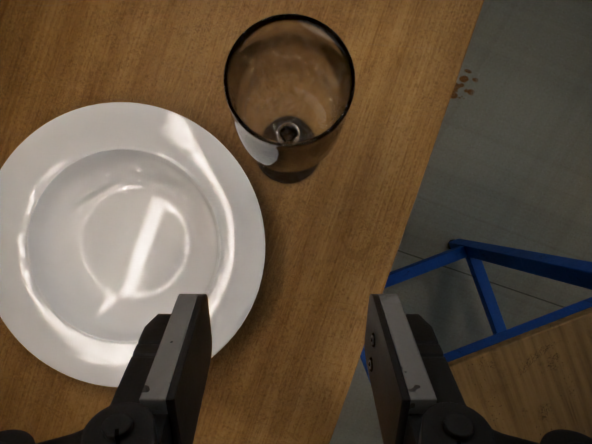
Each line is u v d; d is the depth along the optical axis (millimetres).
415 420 84
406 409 85
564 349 552
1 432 76
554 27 1279
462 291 1304
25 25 385
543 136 1290
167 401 84
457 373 552
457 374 553
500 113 1287
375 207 392
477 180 1293
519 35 1279
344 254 394
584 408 555
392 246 394
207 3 385
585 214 1299
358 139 390
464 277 1302
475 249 1097
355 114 389
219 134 389
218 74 387
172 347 96
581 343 552
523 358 552
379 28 387
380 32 387
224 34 386
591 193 1297
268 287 394
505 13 1277
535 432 556
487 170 1292
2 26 384
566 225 1299
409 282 1302
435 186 1292
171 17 385
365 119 390
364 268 394
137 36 386
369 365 115
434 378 94
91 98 387
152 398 84
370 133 390
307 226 393
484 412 554
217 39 386
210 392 397
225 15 386
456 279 1302
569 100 1287
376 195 392
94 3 384
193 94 388
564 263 755
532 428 556
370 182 392
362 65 388
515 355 552
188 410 96
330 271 394
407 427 86
